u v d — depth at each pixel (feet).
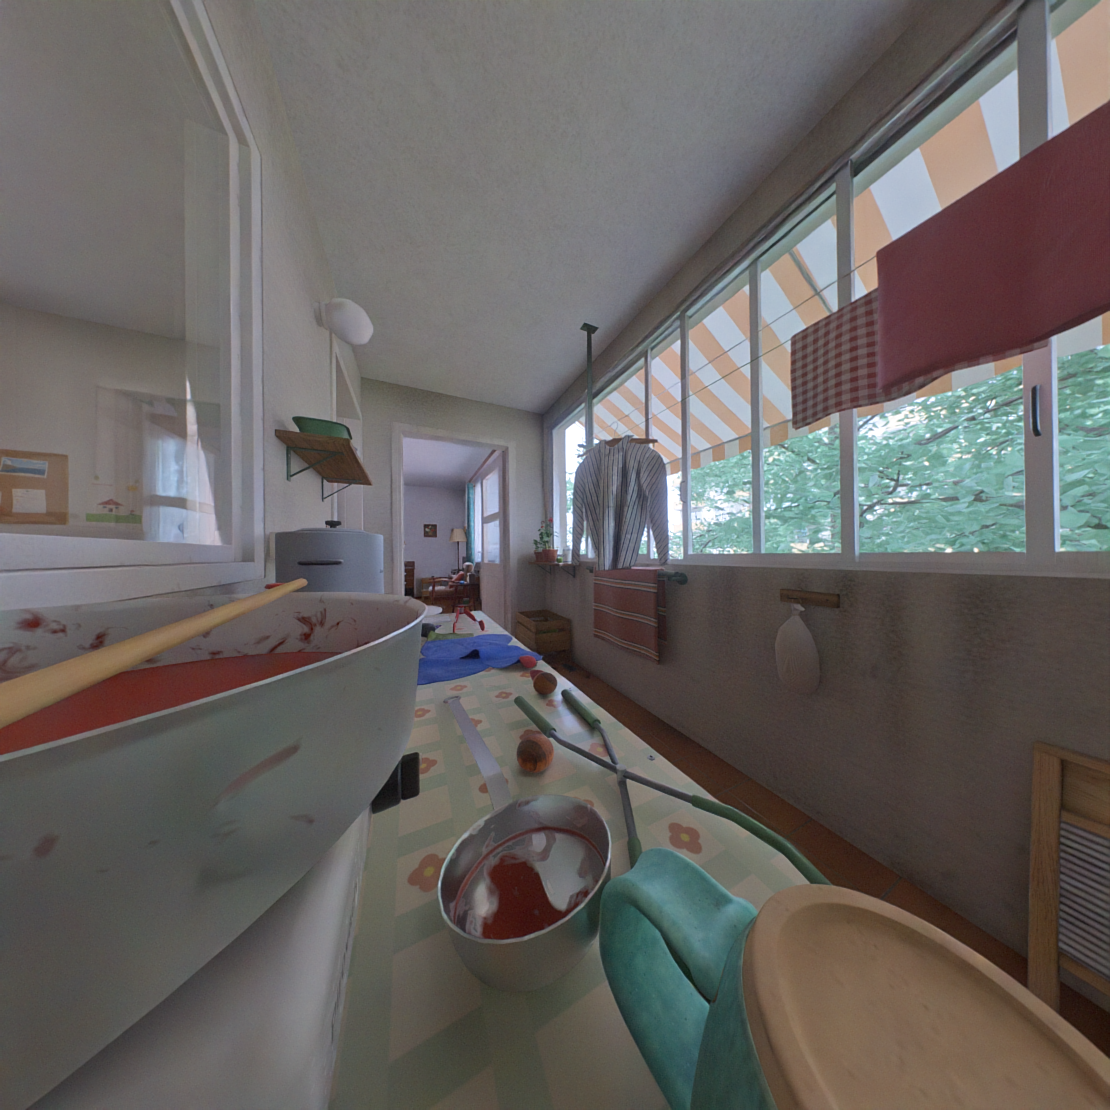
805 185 3.288
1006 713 2.194
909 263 2.015
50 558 1.095
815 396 2.824
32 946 0.196
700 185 3.701
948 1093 0.195
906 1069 0.204
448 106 3.031
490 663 1.662
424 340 6.336
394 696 0.484
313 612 0.962
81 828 0.208
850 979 0.247
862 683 2.894
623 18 2.541
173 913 0.248
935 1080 0.199
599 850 0.539
